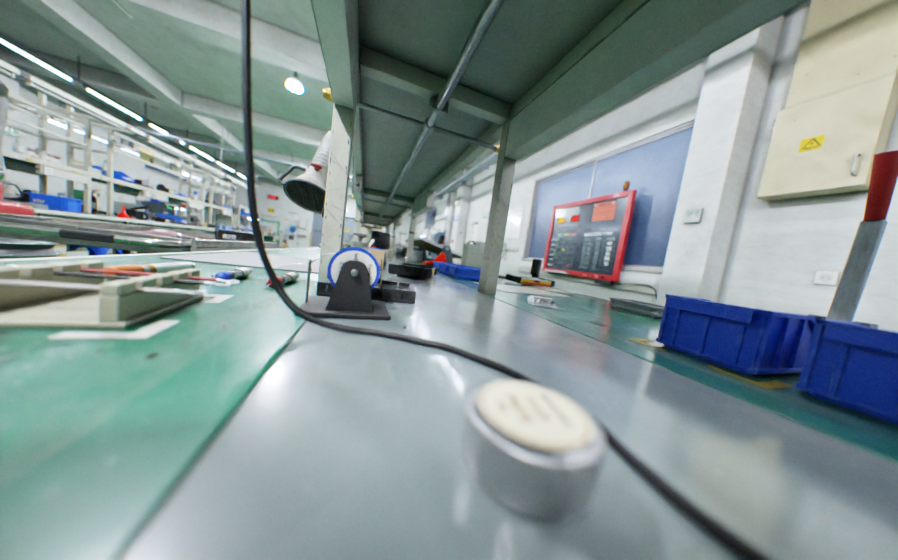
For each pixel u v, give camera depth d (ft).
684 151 7.909
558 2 1.275
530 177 15.221
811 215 5.427
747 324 0.950
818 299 5.239
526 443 0.299
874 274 4.694
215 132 20.850
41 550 0.203
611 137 10.243
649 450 0.436
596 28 1.352
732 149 6.078
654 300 8.150
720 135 6.294
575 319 1.593
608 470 0.377
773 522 0.327
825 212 5.265
